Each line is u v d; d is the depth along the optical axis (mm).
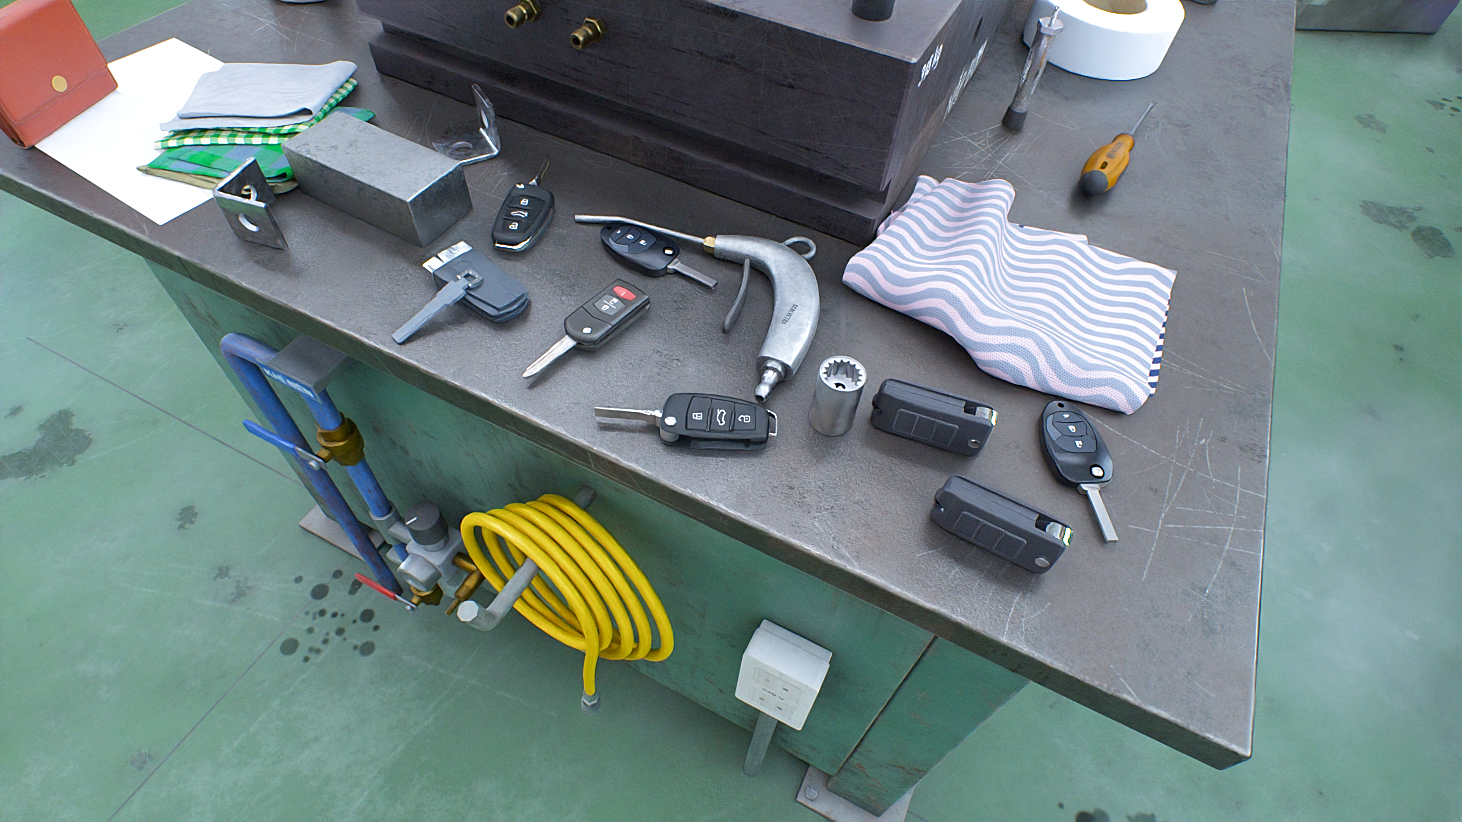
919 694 686
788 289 560
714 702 963
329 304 552
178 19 785
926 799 1039
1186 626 439
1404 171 2101
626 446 492
